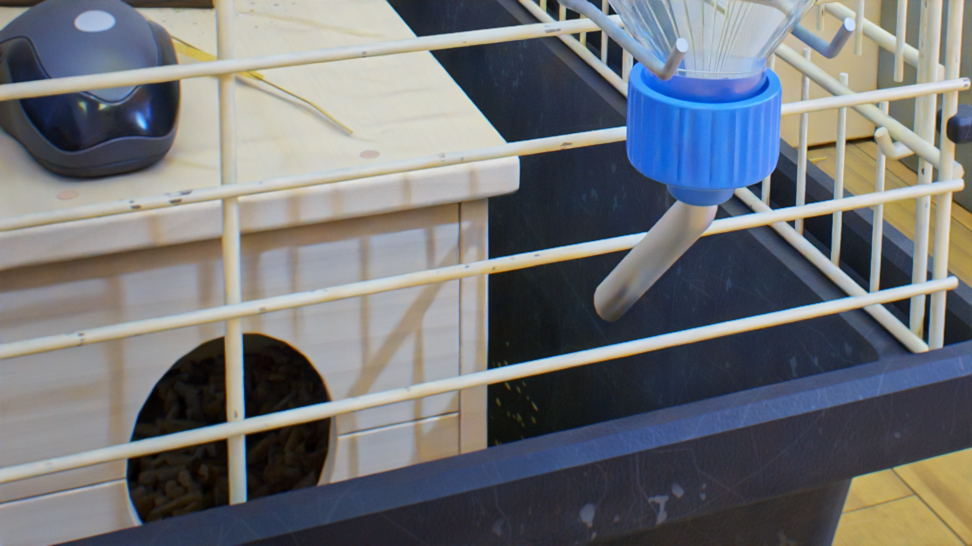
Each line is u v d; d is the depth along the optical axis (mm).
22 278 555
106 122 567
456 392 628
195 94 648
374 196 587
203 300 582
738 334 560
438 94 658
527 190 722
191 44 699
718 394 568
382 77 673
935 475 823
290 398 823
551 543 410
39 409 566
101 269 565
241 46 699
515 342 719
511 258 409
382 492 391
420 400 623
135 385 578
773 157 379
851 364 502
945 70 459
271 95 651
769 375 541
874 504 798
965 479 821
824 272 534
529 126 727
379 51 384
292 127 622
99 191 565
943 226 467
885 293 459
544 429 685
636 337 623
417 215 608
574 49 713
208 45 699
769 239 558
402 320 614
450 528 397
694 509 426
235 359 386
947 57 458
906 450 452
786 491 438
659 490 420
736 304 563
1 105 599
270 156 597
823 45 371
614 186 650
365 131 622
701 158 368
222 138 376
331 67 681
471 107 647
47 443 569
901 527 783
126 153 571
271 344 867
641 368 617
